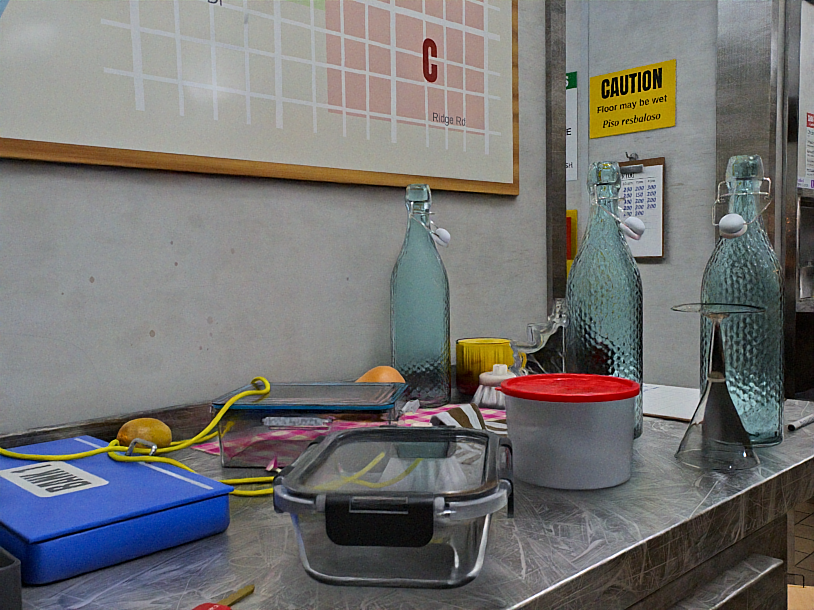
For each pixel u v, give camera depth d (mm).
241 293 1017
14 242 826
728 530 673
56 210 854
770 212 2161
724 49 2213
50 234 851
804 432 915
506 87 1360
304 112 1063
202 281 978
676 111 2397
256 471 786
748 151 2180
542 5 1444
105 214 891
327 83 1089
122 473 657
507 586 500
